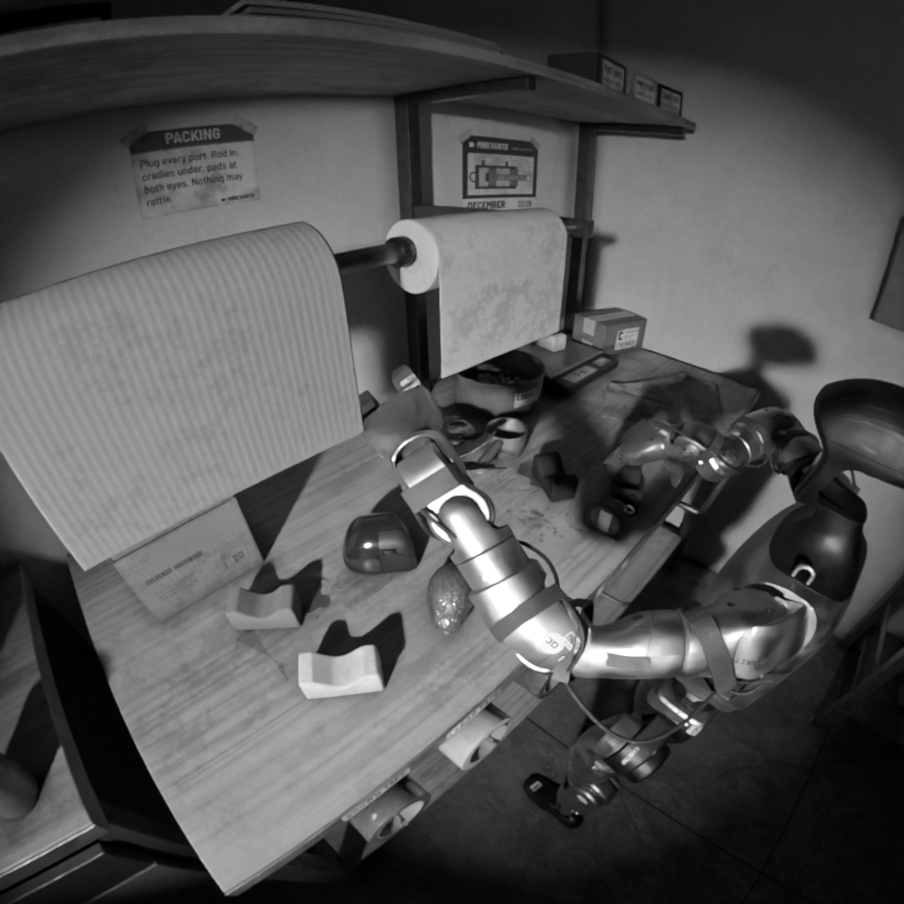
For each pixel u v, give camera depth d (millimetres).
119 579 678
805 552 378
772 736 1122
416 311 1018
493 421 960
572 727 1244
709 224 1150
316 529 786
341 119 719
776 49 731
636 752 594
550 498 827
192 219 644
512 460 942
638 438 692
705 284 1256
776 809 926
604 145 1233
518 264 551
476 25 765
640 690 876
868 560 1200
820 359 1099
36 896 294
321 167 749
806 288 1038
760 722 1170
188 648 580
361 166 802
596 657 365
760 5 677
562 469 863
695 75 919
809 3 593
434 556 733
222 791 418
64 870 327
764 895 726
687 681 540
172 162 571
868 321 947
